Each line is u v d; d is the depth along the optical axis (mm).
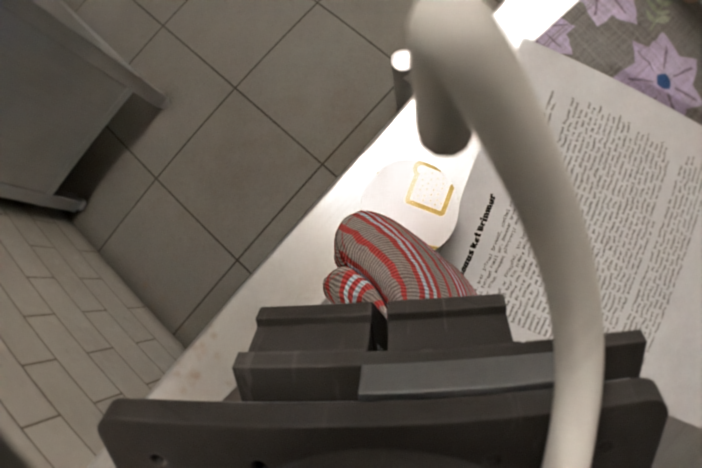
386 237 257
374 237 256
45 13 821
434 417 87
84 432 746
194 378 409
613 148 388
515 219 393
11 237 1036
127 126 1398
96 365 936
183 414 93
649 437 85
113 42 1426
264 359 106
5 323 794
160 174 1376
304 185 1334
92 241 1384
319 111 1345
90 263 1282
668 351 372
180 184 1368
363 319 120
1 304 825
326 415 90
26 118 971
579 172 389
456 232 388
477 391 92
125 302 1270
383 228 268
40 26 833
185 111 1383
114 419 92
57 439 680
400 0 1347
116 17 1433
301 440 89
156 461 97
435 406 89
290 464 92
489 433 86
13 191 1081
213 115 1373
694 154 380
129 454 96
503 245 392
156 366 1129
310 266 406
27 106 950
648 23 392
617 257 382
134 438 94
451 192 351
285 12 1376
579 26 398
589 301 58
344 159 1329
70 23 1010
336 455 89
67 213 1399
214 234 1348
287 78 1360
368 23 1350
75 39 935
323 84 1349
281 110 1355
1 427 600
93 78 1067
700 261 374
